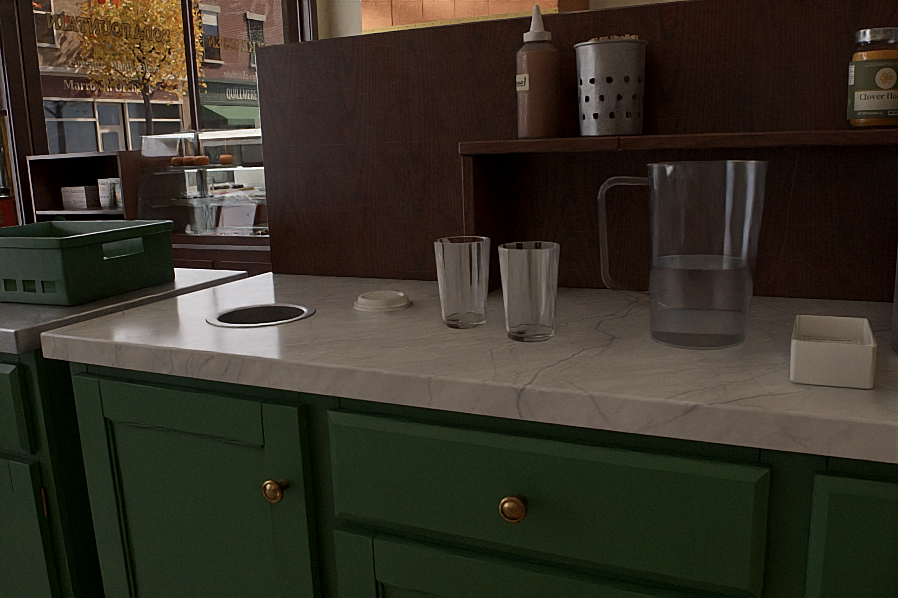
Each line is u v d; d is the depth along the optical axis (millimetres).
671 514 763
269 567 1032
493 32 1281
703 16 1136
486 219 1252
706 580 760
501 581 866
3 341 1162
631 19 1182
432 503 885
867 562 690
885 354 849
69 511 1253
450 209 1377
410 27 5919
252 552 1040
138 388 1063
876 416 665
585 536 809
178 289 1449
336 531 956
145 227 1454
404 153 1396
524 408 800
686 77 1164
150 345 1024
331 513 980
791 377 764
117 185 4373
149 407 1060
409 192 1406
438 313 1150
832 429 673
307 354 948
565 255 1302
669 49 1166
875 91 964
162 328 1119
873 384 734
